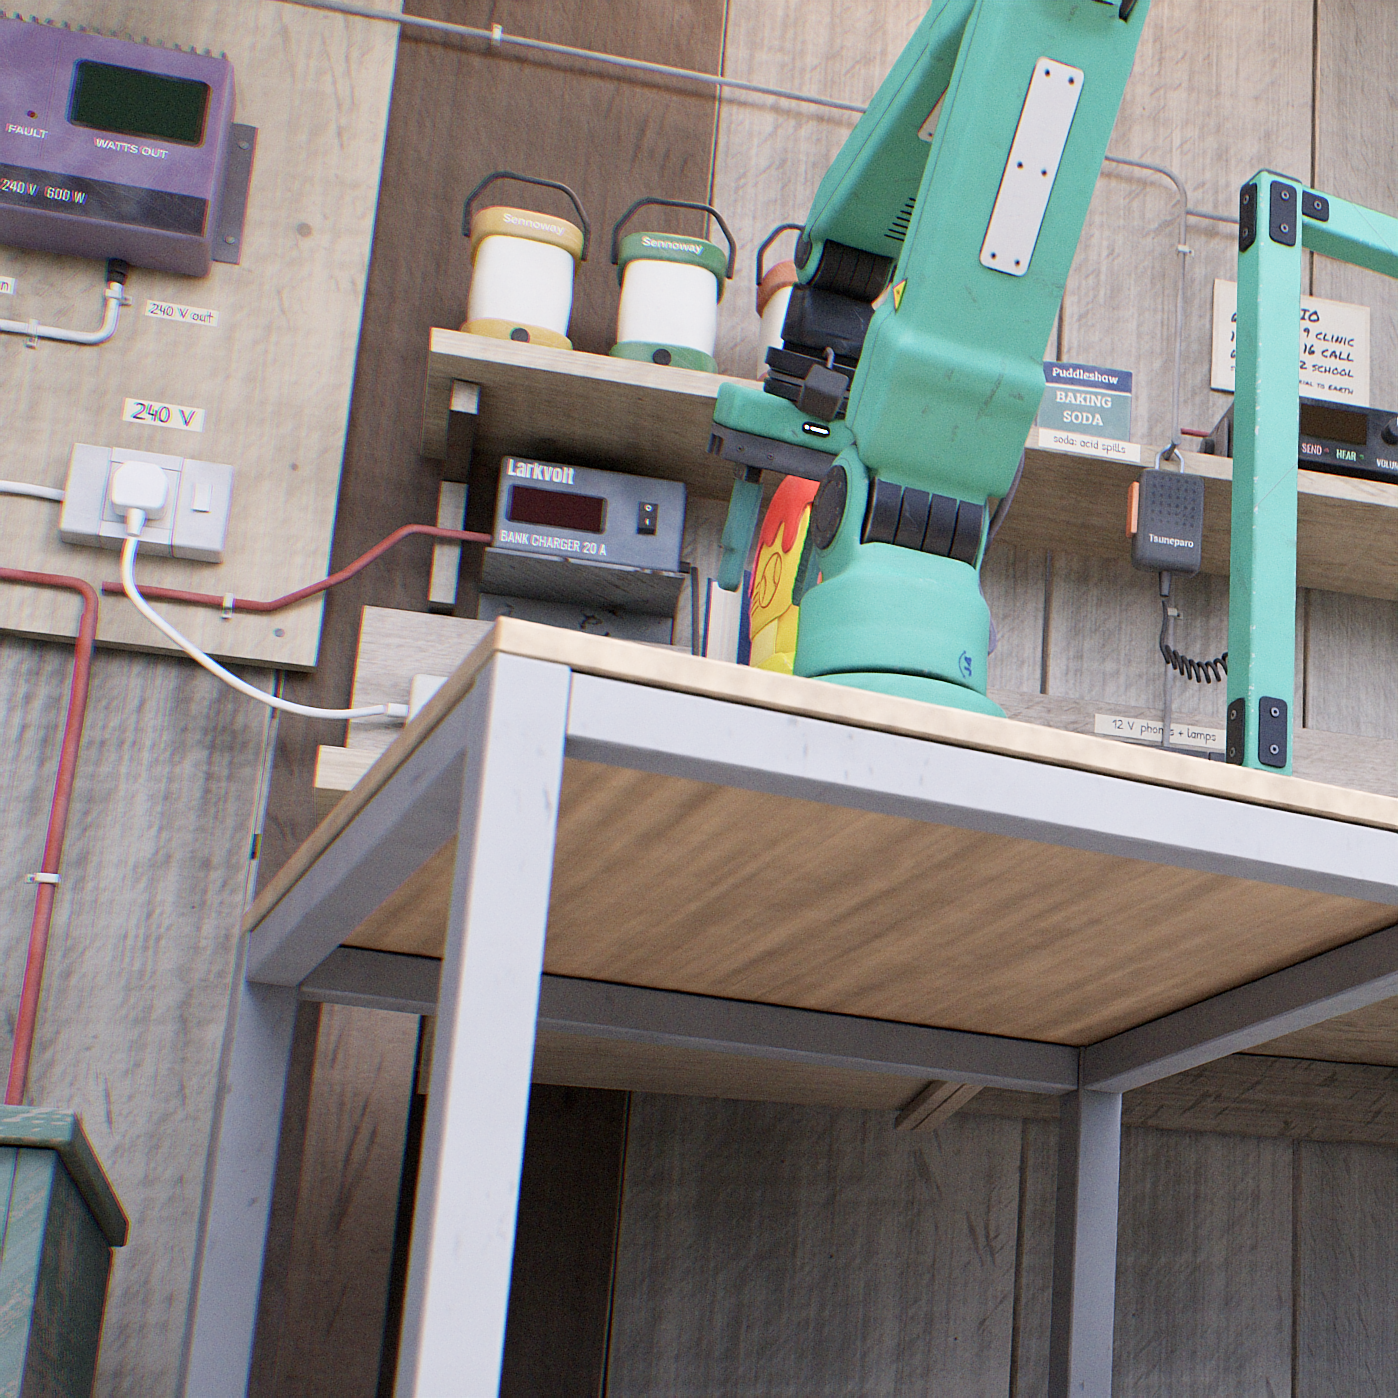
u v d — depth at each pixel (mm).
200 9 2399
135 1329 2113
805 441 1739
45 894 2138
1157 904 1491
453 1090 1068
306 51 2422
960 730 1228
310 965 1524
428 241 2439
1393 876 1339
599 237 2496
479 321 2263
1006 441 1537
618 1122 2284
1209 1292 2420
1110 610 2571
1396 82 2853
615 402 2264
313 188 2390
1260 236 1709
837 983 1680
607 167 2518
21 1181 1590
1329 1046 2428
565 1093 2275
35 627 2207
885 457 1514
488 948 1089
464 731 1154
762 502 2458
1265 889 1459
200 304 2327
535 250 2302
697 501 2459
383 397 2385
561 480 2312
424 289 2425
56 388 2266
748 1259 2289
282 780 2266
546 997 1656
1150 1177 2431
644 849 1400
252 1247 1529
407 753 1253
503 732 1114
